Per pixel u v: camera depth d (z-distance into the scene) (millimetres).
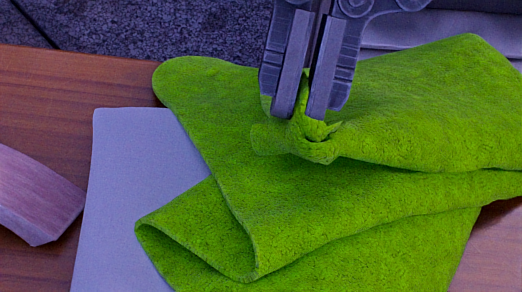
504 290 505
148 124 501
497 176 507
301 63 425
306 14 422
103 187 476
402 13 1336
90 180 483
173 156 490
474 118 497
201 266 451
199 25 1490
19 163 493
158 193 477
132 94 537
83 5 1491
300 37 423
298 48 424
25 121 526
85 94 535
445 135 477
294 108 428
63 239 501
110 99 535
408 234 472
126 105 534
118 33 1476
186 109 505
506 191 508
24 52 543
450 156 478
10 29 1467
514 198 526
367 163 477
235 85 531
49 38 1474
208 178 472
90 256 454
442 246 482
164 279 451
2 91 533
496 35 1331
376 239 462
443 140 476
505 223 520
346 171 472
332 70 425
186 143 496
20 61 541
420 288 464
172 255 455
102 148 491
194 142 486
